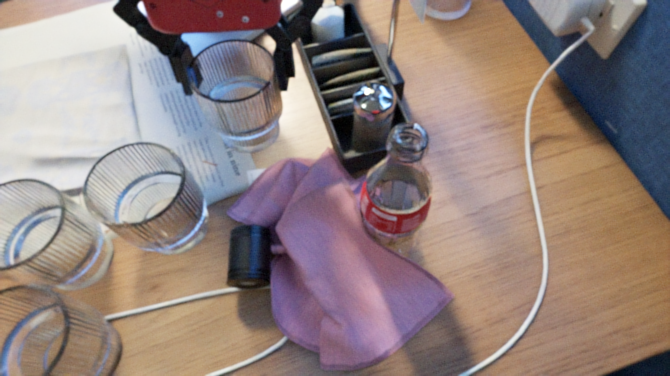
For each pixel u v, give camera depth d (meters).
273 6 0.338
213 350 0.376
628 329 0.380
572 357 0.370
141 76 0.513
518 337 0.375
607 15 0.419
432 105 0.490
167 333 0.382
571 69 0.494
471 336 0.379
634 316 0.385
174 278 0.404
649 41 0.392
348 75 0.463
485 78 0.507
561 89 0.499
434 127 0.477
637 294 0.394
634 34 0.404
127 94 0.489
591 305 0.390
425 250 0.414
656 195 0.437
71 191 0.442
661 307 0.388
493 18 0.550
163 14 0.340
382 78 0.467
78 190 0.443
